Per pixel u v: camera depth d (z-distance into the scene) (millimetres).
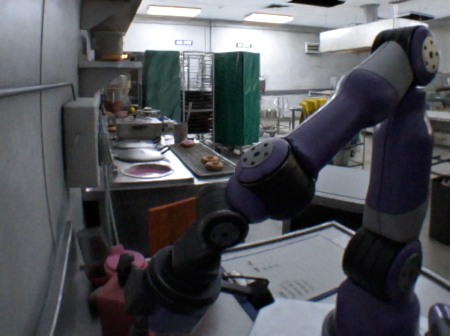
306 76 9836
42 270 345
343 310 286
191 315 211
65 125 693
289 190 210
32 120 400
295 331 395
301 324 410
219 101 5349
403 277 249
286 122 9326
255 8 7437
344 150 3797
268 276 582
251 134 5176
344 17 8363
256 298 257
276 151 219
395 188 275
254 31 9263
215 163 1445
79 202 972
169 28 8379
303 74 9799
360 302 277
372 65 272
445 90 5317
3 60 276
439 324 122
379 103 251
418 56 274
